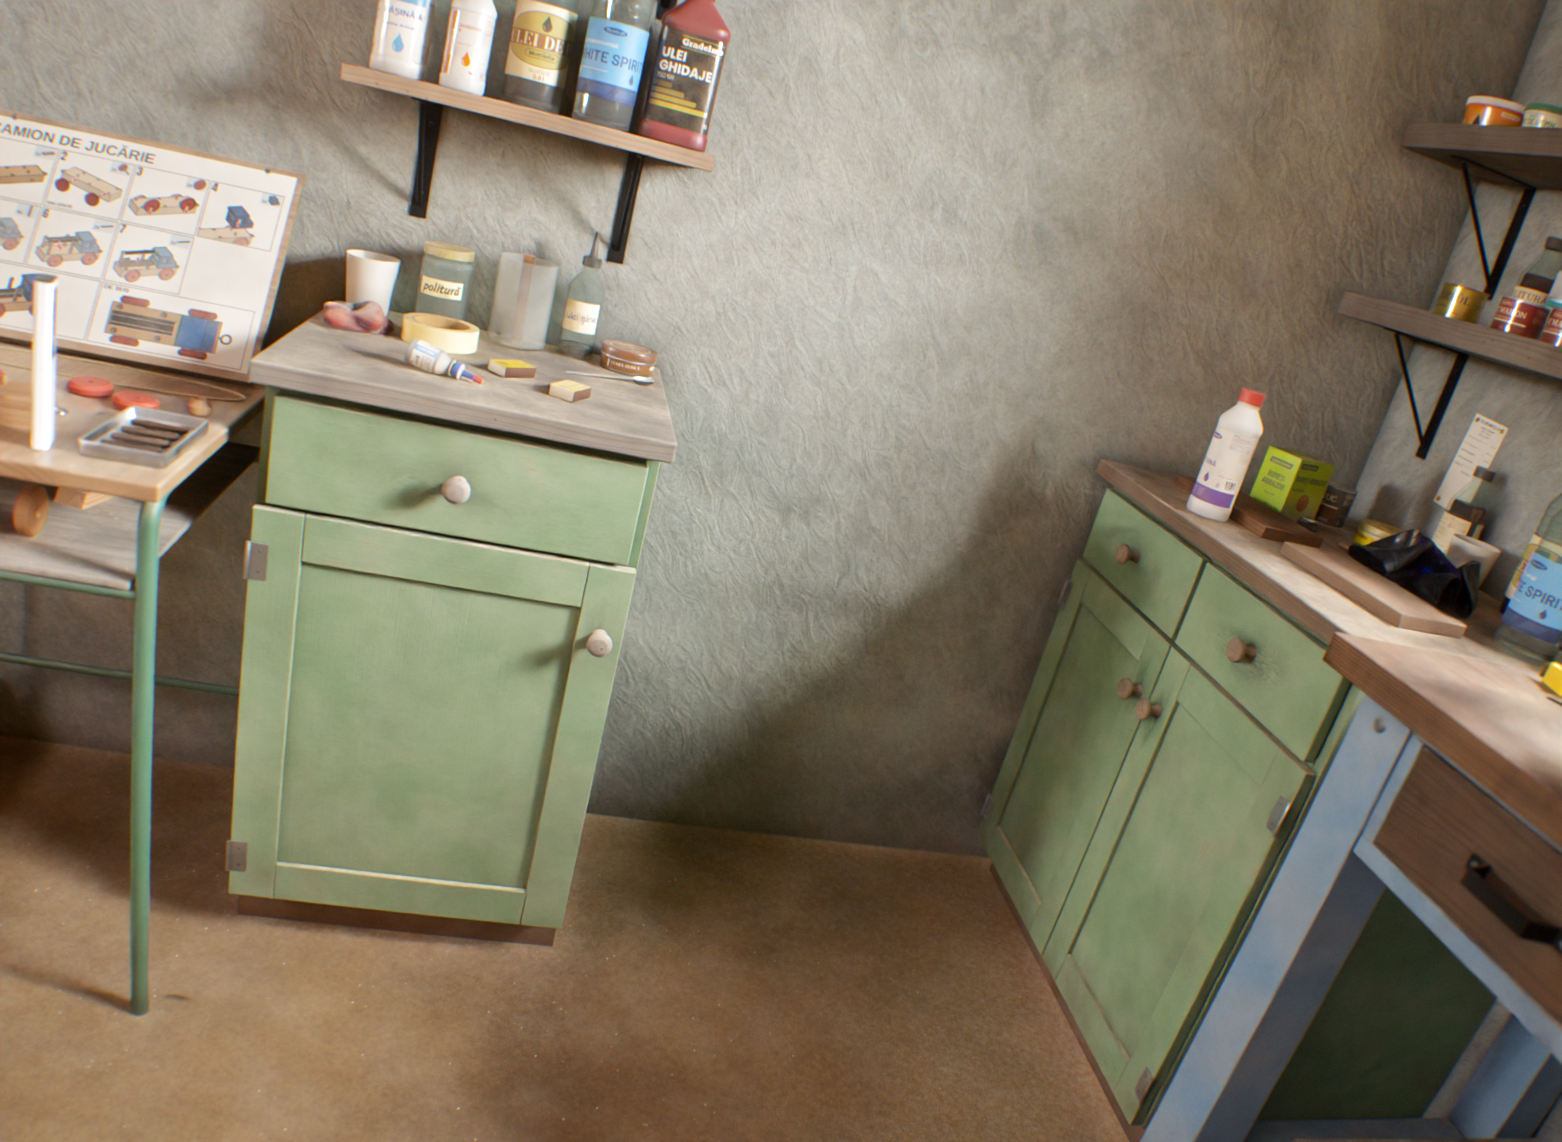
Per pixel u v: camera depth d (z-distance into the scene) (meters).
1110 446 1.968
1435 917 1.037
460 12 1.406
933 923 2.023
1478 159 1.698
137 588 1.153
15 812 1.637
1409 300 1.964
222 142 1.519
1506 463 1.758
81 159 1.409
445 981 1.577
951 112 1.692
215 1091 1.297
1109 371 1.911
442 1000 1.542
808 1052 1.637
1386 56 1.777
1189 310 1.894
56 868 1.557
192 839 1.701
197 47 1.466
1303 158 1.822
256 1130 1.264
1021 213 1.774
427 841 1.537
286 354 1.278
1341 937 1.214
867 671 2.058
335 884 1.529
